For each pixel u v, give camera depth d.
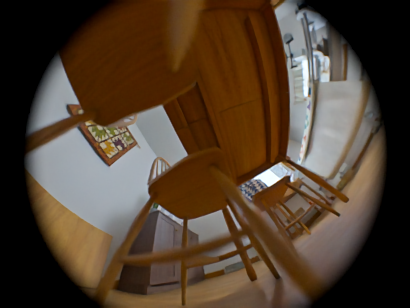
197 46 0.356
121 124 0.316
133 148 1.517
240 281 0.331
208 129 0.608
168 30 0.060
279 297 0.078
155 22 0.115
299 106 2.104
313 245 0.226
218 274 0.977
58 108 0.361
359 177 0.325
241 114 0.604
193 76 0.209
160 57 0.167
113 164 0.975
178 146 2.334
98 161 0.765
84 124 0.632
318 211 1.018
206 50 0.375
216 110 0.509
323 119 0.802
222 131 0.578
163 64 0.178
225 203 0.512
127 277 0.383
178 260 0.115
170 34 0.065
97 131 0.805
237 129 0.652
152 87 0.199
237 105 0.579
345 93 0.423
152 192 0.359
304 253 0.223
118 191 0.903
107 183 0.795
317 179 0.492
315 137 1.018
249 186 1.093
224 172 0.391
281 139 0.785
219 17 0.276
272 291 0.113
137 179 1.336
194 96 0.493
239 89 0.520
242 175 0.894
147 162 1.818
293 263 0.054
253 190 1.006
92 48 0.095
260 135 0.721
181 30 0.059
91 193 0.573
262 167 0.867
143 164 1.656
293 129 2.702
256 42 0.345
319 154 1.035
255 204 0.631
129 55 0.142
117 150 1.079
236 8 0.246
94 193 0.604
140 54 0.149
